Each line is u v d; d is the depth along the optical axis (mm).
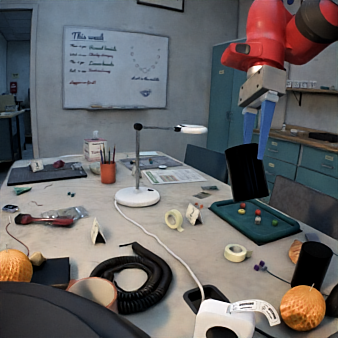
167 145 3209
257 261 606
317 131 2347
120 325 72
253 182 440
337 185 1730
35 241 632
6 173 3552
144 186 1112
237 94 2755
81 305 78
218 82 3035
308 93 2397
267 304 288
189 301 470
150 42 2724
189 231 746
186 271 564
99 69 2564
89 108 2576
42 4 2097
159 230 744
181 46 2917
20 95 6029
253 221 805
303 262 473
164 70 2899
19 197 908
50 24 2203
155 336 385
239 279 539
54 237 663
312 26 391
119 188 1072
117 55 2605
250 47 451
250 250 654
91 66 2517
